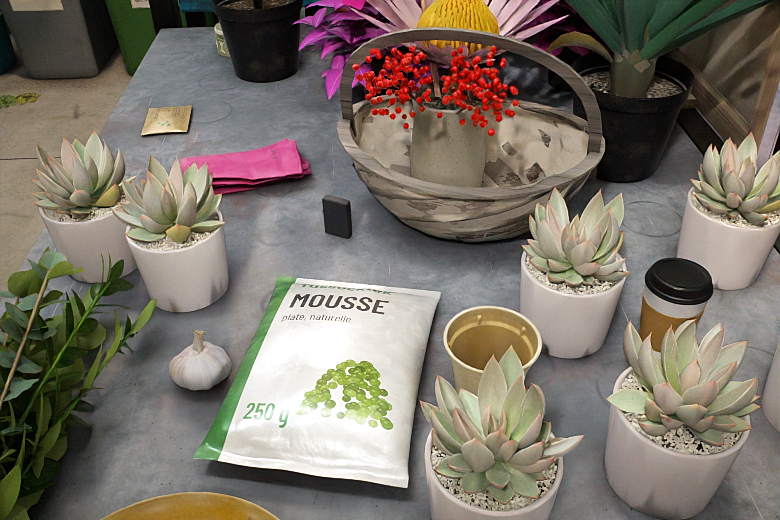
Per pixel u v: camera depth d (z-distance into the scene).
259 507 0.617
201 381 0.735
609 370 0.776
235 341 0.820
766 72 1.026
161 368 0.789
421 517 0.640
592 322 0.754
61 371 0.722
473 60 0.772
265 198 1.056
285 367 0.715
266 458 0.668
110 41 3.146
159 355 0.805
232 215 1.023
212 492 0.664
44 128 2.629
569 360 0.788
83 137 2.570
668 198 1.039
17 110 2.749
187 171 0.846
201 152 1.168
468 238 0.925
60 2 2.770
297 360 0.719
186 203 0.771
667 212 1.011
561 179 0.843
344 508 0.648
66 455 0.700
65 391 0.681
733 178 0.799
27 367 0.669
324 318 0.767
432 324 0.837
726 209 0.828
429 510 0.613
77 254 0.875
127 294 0.889
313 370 0.707
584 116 1.037
